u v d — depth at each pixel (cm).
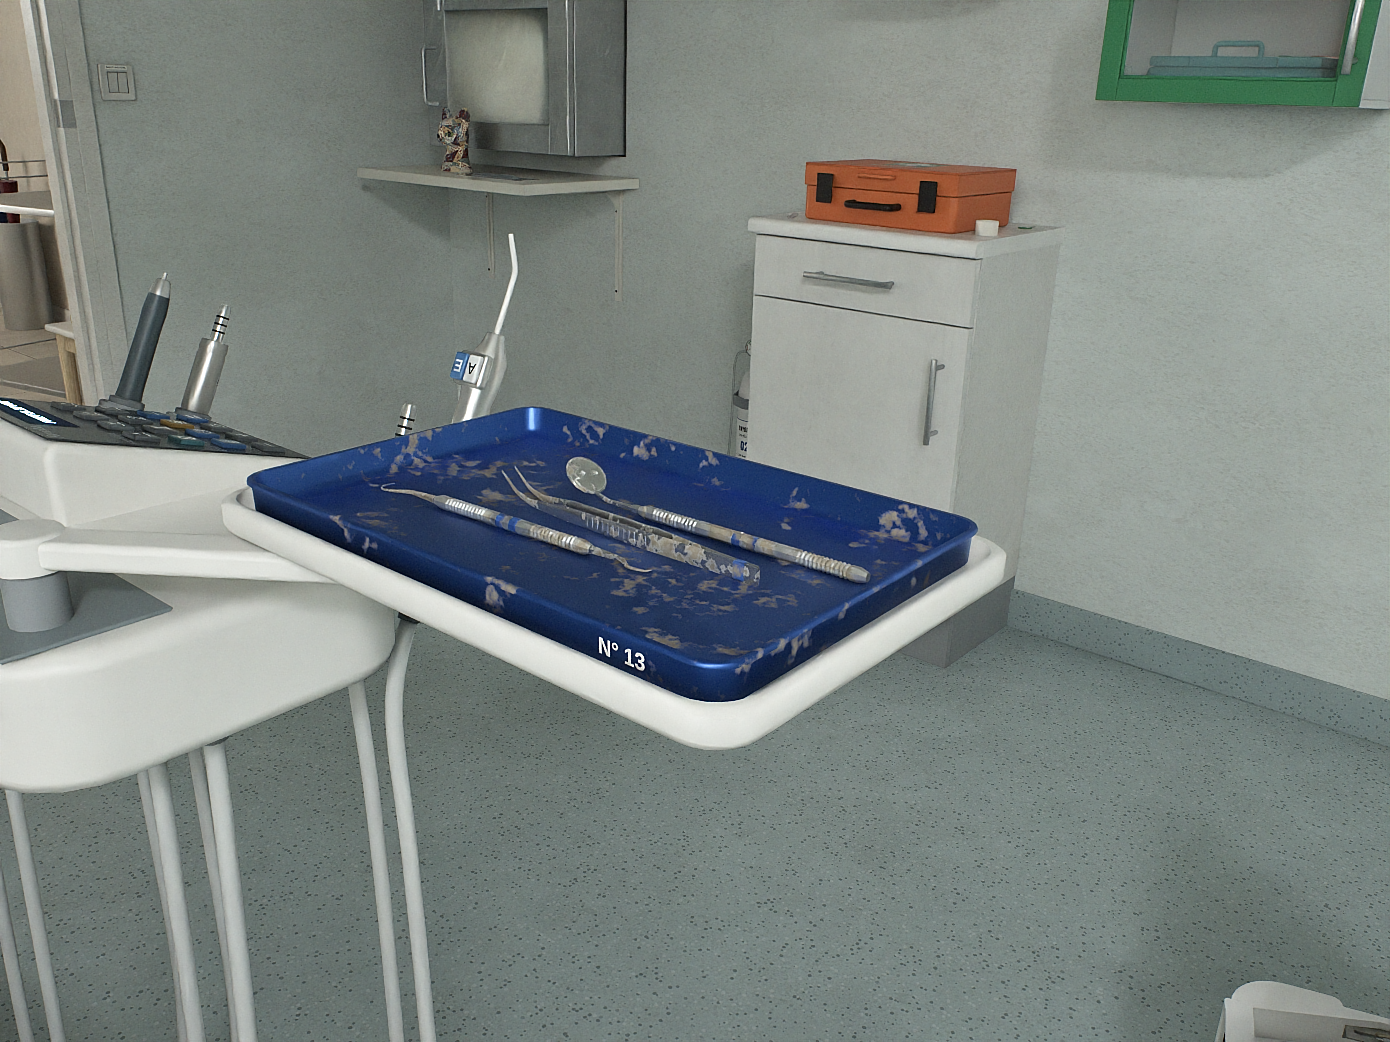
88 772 55.0
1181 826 193.1
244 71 295.1
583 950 161.7
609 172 308.5
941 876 179.1
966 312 213.6
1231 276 216.5
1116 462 239.6
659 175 297.8
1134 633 245.2
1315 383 211.9
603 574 47.6
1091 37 221.7
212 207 297.3
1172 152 217.6
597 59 288.4
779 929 166.8
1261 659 230.7
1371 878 181.4
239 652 59.2
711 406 306.2
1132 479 238.3
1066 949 164.4
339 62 314.4
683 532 52.3
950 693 234.0
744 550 50.5
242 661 59.5
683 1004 152.7
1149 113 218.5
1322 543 218.0
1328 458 213.7
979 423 227.0
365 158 327.5
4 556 52.6
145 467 70.5
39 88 265.1
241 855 179.4
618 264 313.5
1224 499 227.5
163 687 56.4
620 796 197.0
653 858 181.4
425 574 46.0
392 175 303.7
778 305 240.2
